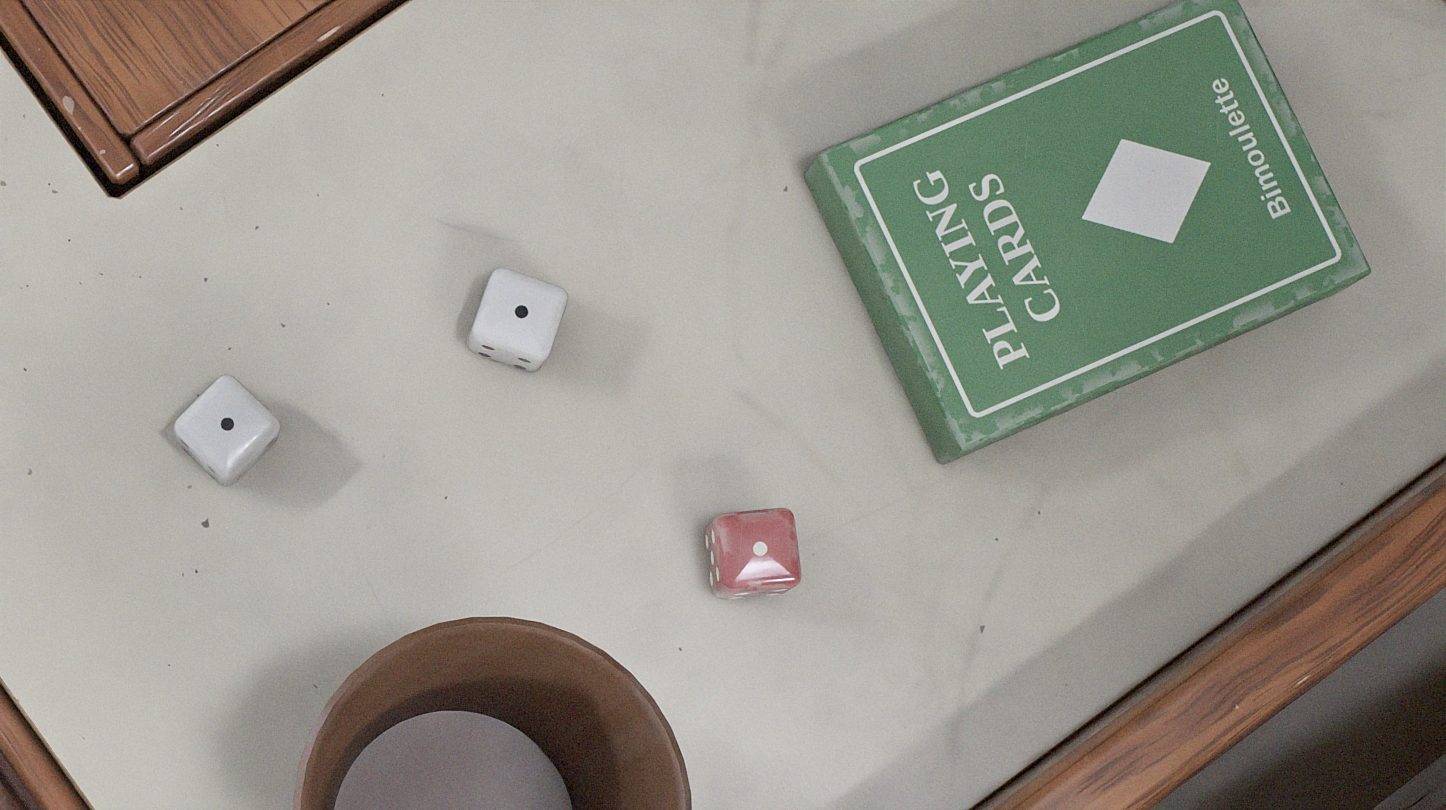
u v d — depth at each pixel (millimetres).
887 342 627
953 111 619
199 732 619
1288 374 632
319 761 542
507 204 635
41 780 617
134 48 638
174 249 632
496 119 637
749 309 632
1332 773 1222
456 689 591
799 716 621
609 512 626
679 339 631
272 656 621
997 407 611
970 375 611
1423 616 1184
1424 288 635
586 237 634
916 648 623
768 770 619
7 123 636
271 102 637
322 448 627
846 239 625
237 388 613
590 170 636
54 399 628
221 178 635
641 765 552
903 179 617
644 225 634
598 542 625
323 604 623
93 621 622
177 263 632
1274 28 642
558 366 630
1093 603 625
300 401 628
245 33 639
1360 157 638
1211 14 623
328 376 629
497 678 578
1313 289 615
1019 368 612
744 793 618
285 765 618
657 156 636
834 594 624
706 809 618
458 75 638
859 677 622
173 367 629
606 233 634
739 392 630
